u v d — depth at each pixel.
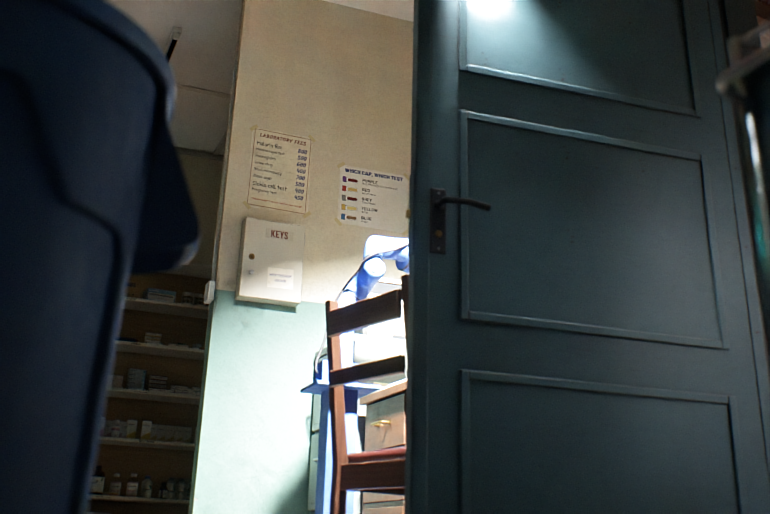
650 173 2.608
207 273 6.333
